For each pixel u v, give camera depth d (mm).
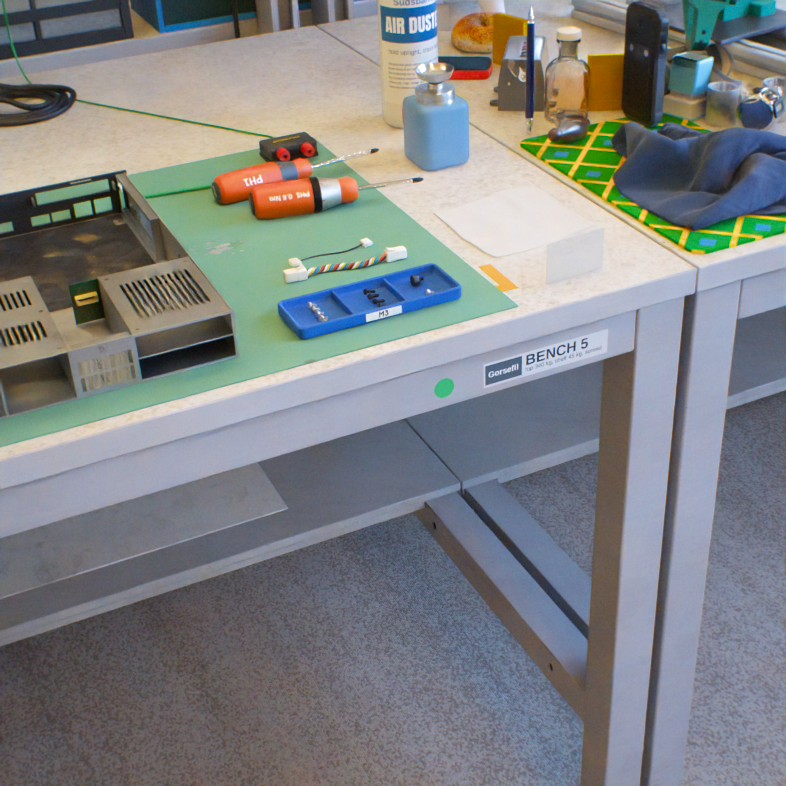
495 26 1584
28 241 1193
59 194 1293
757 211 1184
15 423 925
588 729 1435
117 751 1728
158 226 1134
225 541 1654
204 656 1879
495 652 1862
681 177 1236
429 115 1275
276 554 1659
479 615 1932
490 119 1437
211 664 1864
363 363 990
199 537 1663
